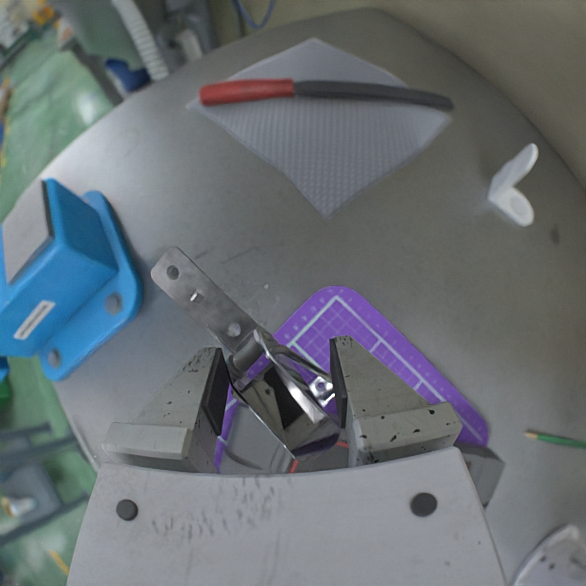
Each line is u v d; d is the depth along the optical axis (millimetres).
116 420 221
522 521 177
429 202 246
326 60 290
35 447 749
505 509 184
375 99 272
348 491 55
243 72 291
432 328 225
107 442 69
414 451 69
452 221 241
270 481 59
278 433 108
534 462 191
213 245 247
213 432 97
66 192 188
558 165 252
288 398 113
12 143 1564
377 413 80
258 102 277
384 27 311
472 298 228
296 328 227
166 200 258
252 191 255
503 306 224
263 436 177
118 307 222
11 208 1377
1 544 337
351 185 251
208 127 274
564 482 179
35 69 1943
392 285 233
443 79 281
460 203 245
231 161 263
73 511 980
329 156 258
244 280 240
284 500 54
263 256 243
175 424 81
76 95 1567
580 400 198
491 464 162
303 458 102
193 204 256
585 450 184
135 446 69
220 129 272
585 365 205
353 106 270
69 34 457
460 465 54
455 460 56
